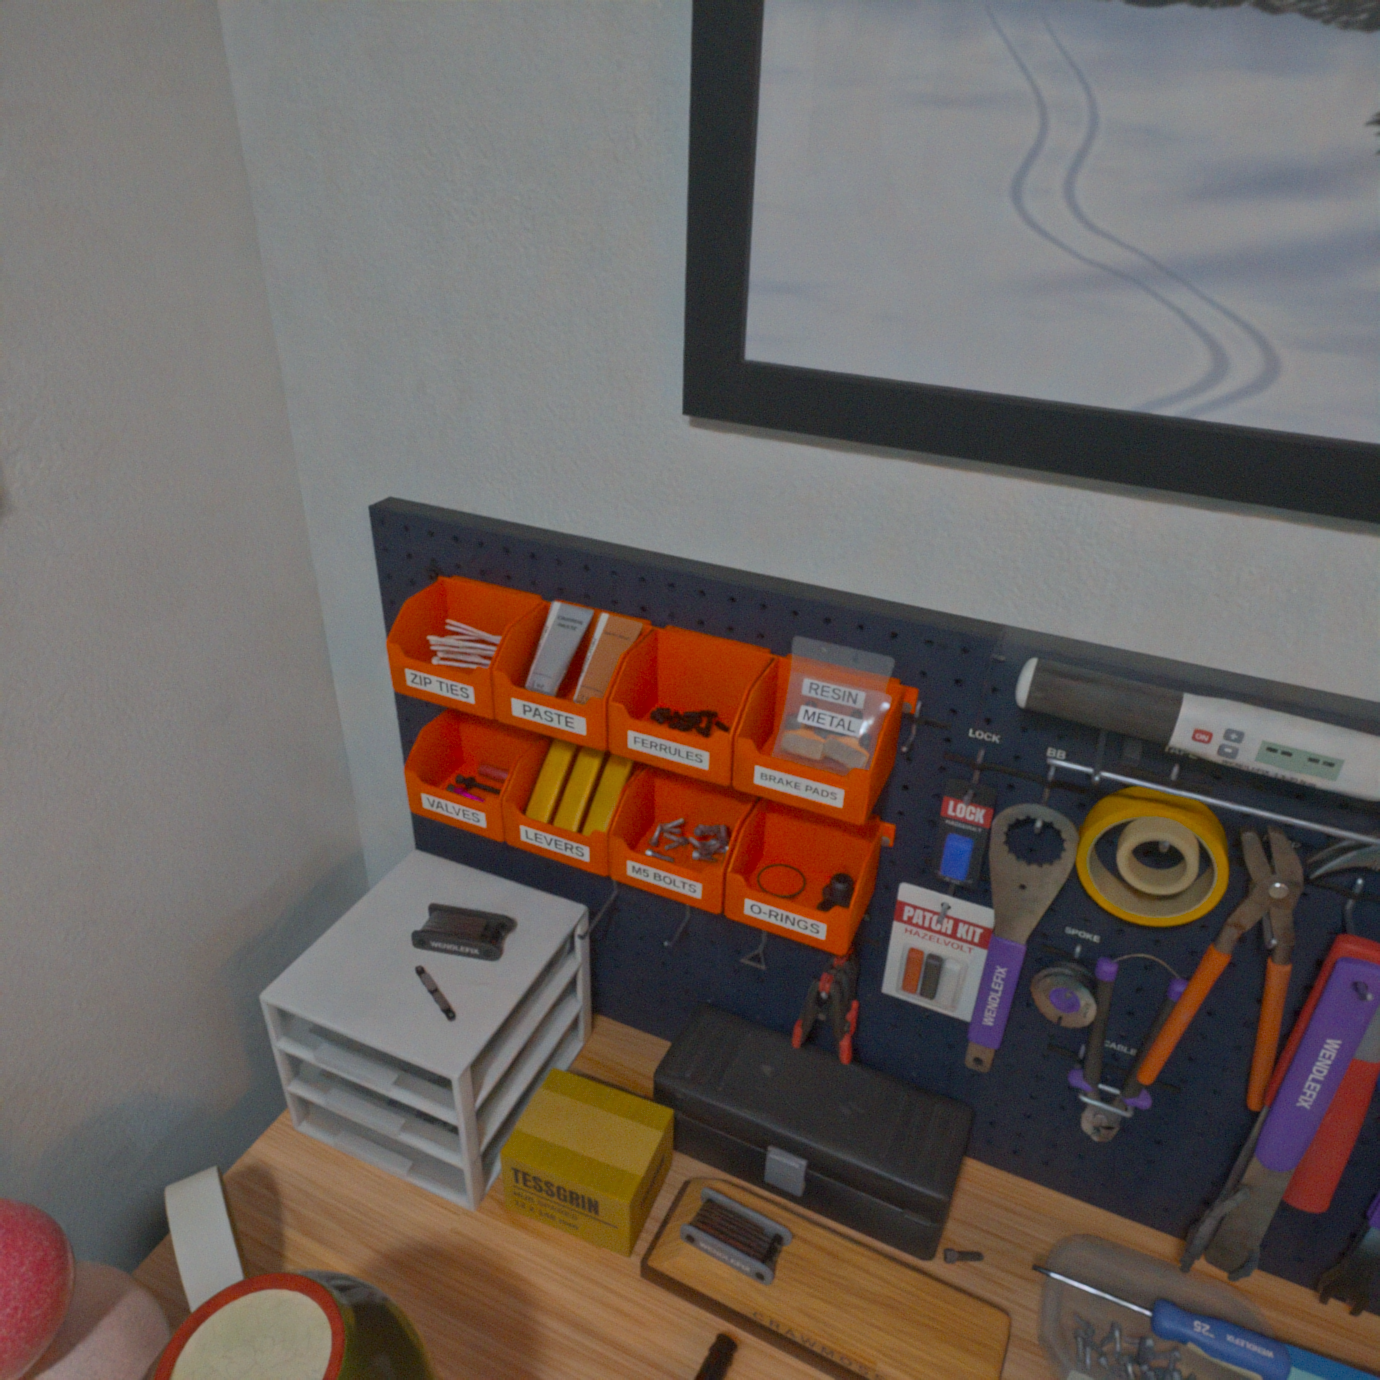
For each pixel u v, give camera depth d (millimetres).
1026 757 734
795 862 856
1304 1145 690
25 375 694
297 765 1035
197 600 871
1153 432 608
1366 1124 757
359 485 918
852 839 819
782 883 838
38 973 813
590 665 796
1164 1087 815
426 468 878
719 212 653
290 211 816
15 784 757
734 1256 800
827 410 683
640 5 639
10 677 734
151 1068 949
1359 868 671
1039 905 745
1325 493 585
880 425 673
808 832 835
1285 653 658
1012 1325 819
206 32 756
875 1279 805
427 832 1058
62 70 669
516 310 773
